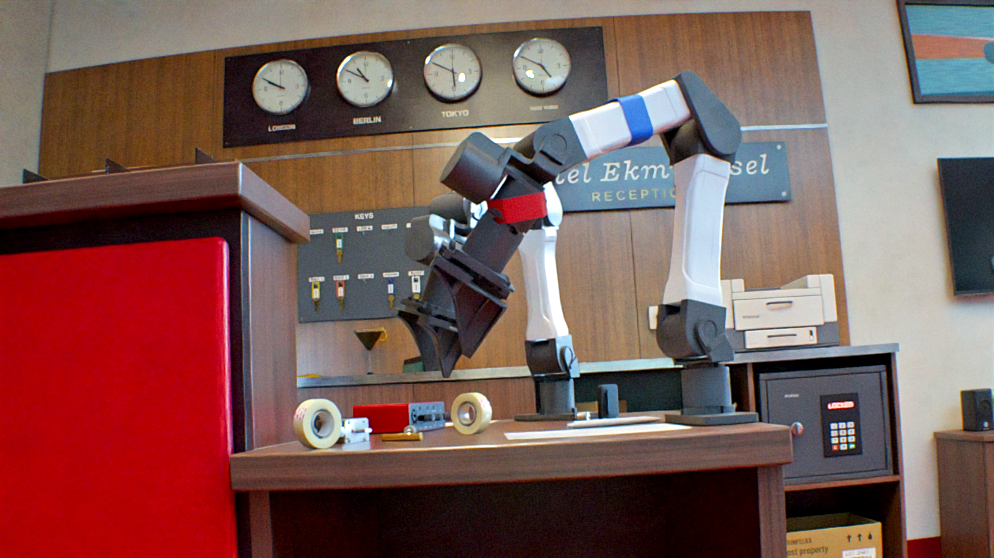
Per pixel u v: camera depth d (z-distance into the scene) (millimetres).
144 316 911
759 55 3277
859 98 3261
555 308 1500
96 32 3441
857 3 3308
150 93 3372
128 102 3372
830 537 2719
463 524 1535
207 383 899
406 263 3225
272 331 1045
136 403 900
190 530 882
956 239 3101
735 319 2732
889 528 2757
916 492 3076
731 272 3184
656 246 3208
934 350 3135
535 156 946
